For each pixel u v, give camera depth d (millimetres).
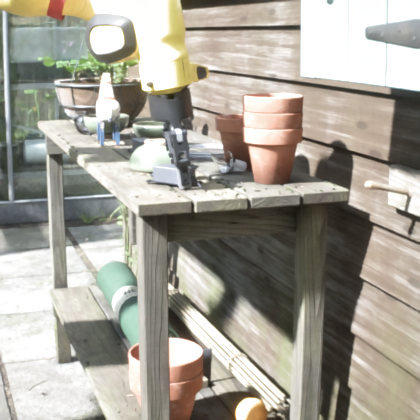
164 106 1377
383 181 1412
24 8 1458
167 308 1396
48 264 3758
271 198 1366
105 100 1952
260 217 1469
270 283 1946
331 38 1140
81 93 2257
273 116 1410
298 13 1678
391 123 1370
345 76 1109
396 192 1272
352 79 1091
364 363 1515
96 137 2126
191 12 2377
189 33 2428
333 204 1585
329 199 1404
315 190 1403
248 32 1976
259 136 1425
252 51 1947
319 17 1170
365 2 1040
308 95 1679
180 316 2249
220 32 2168
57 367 2586
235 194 1372
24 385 2443
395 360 1392
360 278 1522
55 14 1493
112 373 1913
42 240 4185
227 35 2116
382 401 1446
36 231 4388
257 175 1466
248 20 1944
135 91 2303
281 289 1885
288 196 1375
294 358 1535
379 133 1407
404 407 1377
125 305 2118
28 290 3372
